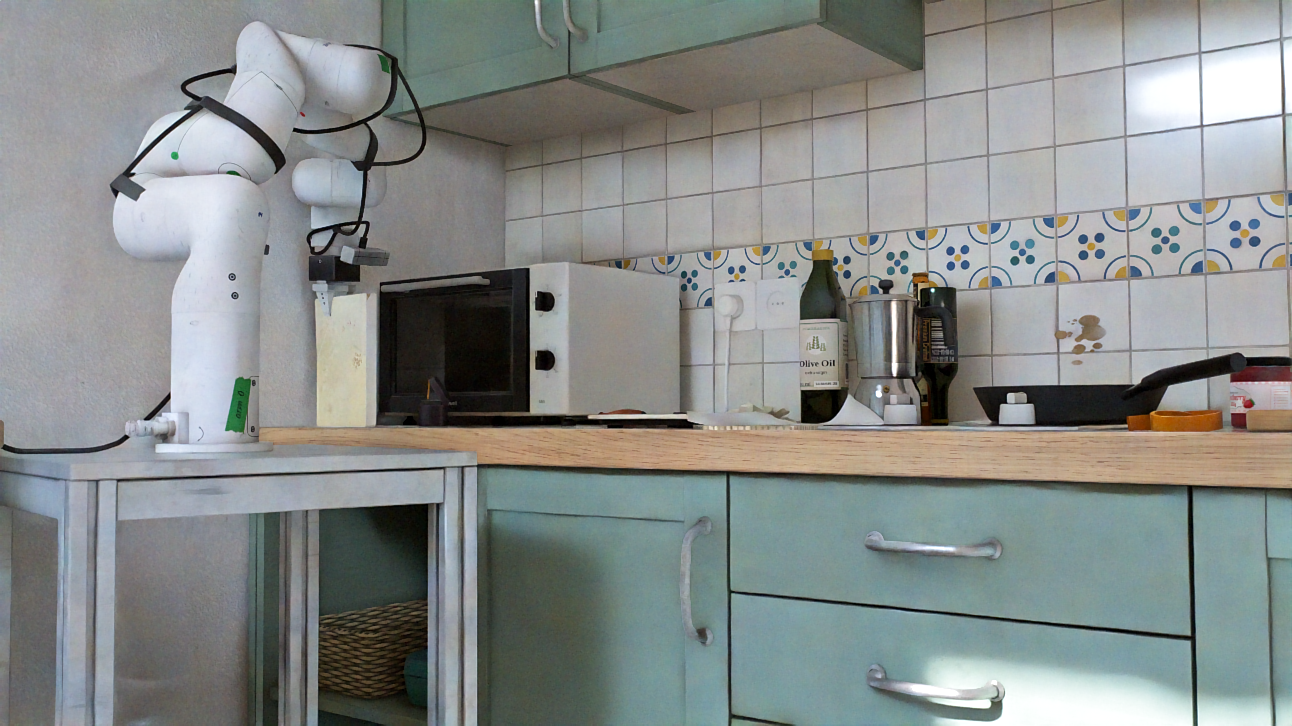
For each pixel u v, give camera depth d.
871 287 1.968
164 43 1.901
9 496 1.289
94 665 1.108
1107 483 1.162
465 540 1.343
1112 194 1.743
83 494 1.103
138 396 1.849
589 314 1.951
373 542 2.132
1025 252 1.816
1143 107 1.721
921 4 1.925
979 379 1.854
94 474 1.109
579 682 1.559
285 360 2.058
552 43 1.956
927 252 1.914
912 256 1.926
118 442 1.336
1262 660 1.077
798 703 1.357
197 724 1.910
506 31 2.043
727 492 1.425
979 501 1.238
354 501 1.266
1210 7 1.671
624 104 2.134
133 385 1.843
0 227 1.697
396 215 2.258
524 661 1.618
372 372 1.953
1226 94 1.655
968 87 1.878
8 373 1.699
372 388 1.952
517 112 2.186
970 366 1.863
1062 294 1.782
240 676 1.972
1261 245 1.623
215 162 1.438
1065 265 1.780
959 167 1.884
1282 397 1.382
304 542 1.666
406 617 2.156
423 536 2.222
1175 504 1.124
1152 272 1.706
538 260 2.409
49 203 1.752
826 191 2.023
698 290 2.174
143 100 1.870
